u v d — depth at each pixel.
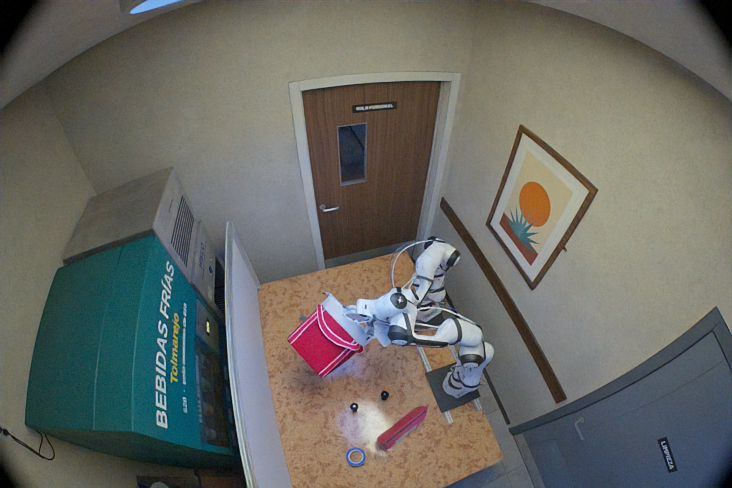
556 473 1.540
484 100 1.697
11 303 0.624
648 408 0.847
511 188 1.700
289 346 1.995
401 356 1.962
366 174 2.367
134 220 1.219
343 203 2.530
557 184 1.317
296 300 2.239
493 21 1.301
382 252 3.206
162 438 0.749
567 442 1.441
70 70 0.835
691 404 0.599
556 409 1.551
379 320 1.171
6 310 0.581
